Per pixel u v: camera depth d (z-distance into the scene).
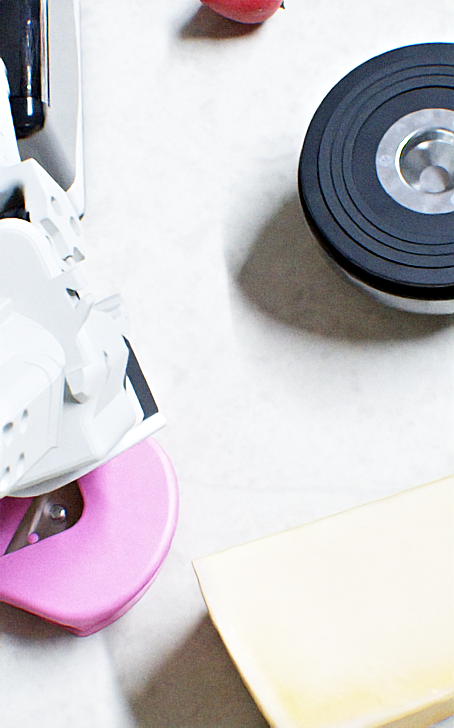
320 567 0.542
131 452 0.572
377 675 0.526
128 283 0.617
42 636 0.584
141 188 0.627
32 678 0.581
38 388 0.435
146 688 0.576
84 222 0.625
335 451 0.592
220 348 0.606
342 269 0.571
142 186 0.627
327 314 0.606
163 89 0.637
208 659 0.576
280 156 0.625
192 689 0.574
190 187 0.625
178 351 0.608
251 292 0.611
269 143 0.626
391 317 0.603
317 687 0.520
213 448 0.596
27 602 0.563
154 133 0.632
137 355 0.609
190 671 0.576
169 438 0.599
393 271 0.560
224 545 0.586
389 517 0.556
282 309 0.608
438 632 0.538
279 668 0.521
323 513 0.586
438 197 0.565
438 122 0.573
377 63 0.581
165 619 0.581
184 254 0.618
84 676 0.579
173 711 0.573
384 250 0.561
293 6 0.641
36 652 0.583
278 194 0.620
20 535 0.580
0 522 0.583
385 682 0.525
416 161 0.581
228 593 0.530
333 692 0.520
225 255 0.616
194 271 0.616
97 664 0.580
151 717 0.573
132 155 0.631
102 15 0.648
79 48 0.640
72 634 0.583
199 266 0.616
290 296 0.609
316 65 0.633
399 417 0.593
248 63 0.636
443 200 0.565
